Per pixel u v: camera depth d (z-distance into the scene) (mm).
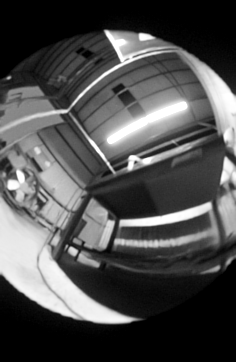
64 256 556
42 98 1303
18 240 200
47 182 2511
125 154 4489
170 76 1371
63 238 491
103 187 806
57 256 364
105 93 3463
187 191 444
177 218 765
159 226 947
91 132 5034
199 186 380
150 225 1047
